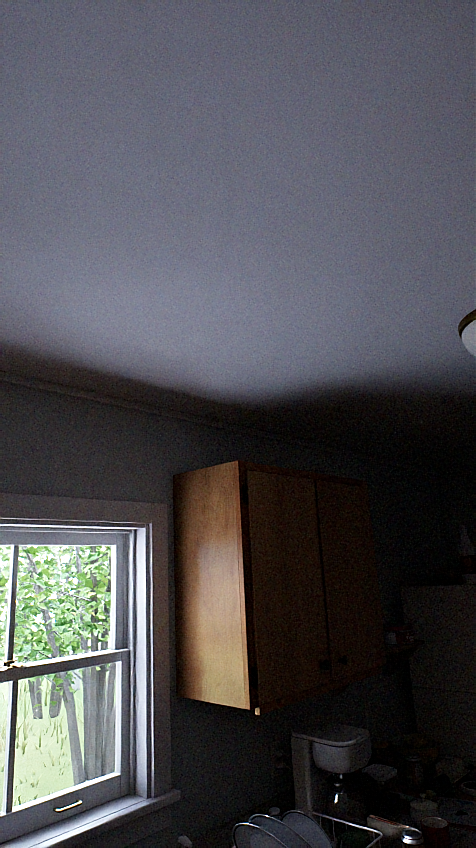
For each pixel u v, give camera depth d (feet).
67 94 2.145
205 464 6.686
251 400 6.218
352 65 2.079
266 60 2.043
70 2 1.795
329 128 2.381
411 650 8.345
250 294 3.806
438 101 2.262
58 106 2.198
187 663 5.583
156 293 3.729
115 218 2.919
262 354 4.891
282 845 4.429
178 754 5.487
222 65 2.055
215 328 4.317
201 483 5.886
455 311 4.218
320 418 7.126
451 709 8.108
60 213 2.855
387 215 3.004
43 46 1.942
